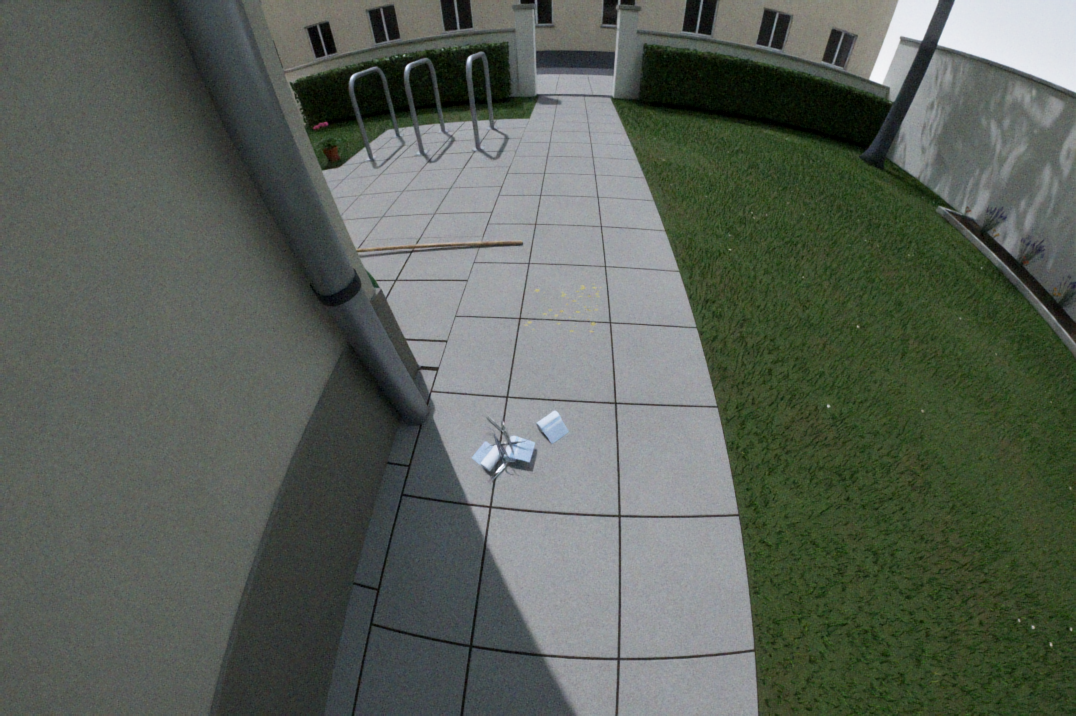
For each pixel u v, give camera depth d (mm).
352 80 2413
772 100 3584
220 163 415
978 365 1177
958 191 2498
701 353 1314
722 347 1335
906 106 2495
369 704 621
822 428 1069
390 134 3530
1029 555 582
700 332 1390
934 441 965
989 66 1648
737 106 3777
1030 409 942
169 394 371
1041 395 981
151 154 297
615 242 1816
